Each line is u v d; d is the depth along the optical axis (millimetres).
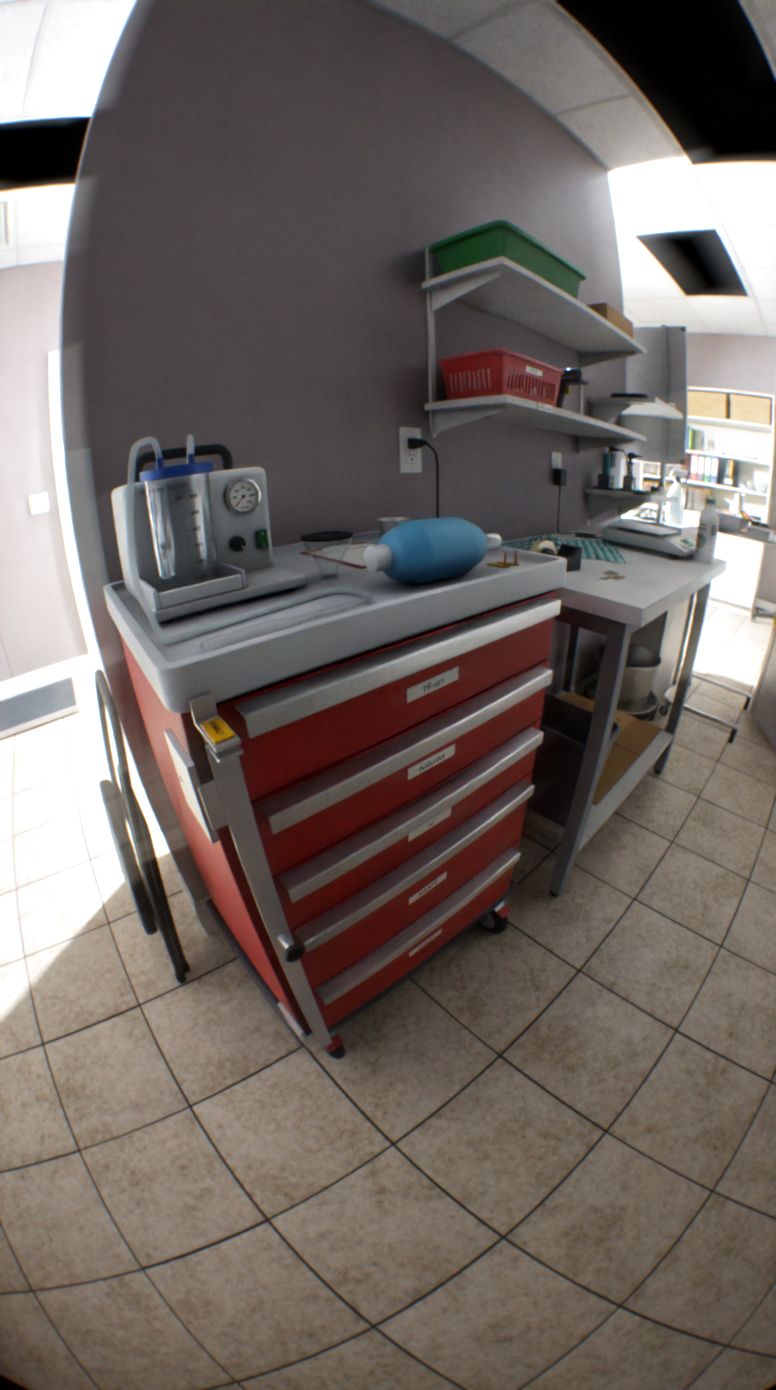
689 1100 556
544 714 1275
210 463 475
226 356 685
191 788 362
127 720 792
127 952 967
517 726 756
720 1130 459
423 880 722
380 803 578
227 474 563
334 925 562
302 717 420
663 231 1543
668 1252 236
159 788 877
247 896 496
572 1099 635
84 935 987
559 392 1088
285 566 749
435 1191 478
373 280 797
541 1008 862
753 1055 596
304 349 775
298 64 383
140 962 946
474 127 716
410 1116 640
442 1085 706
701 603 1336
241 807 387
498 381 855
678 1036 713
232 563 611
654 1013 788
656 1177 413
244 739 415
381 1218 423
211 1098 642
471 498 1226
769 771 1560
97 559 669
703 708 2083
